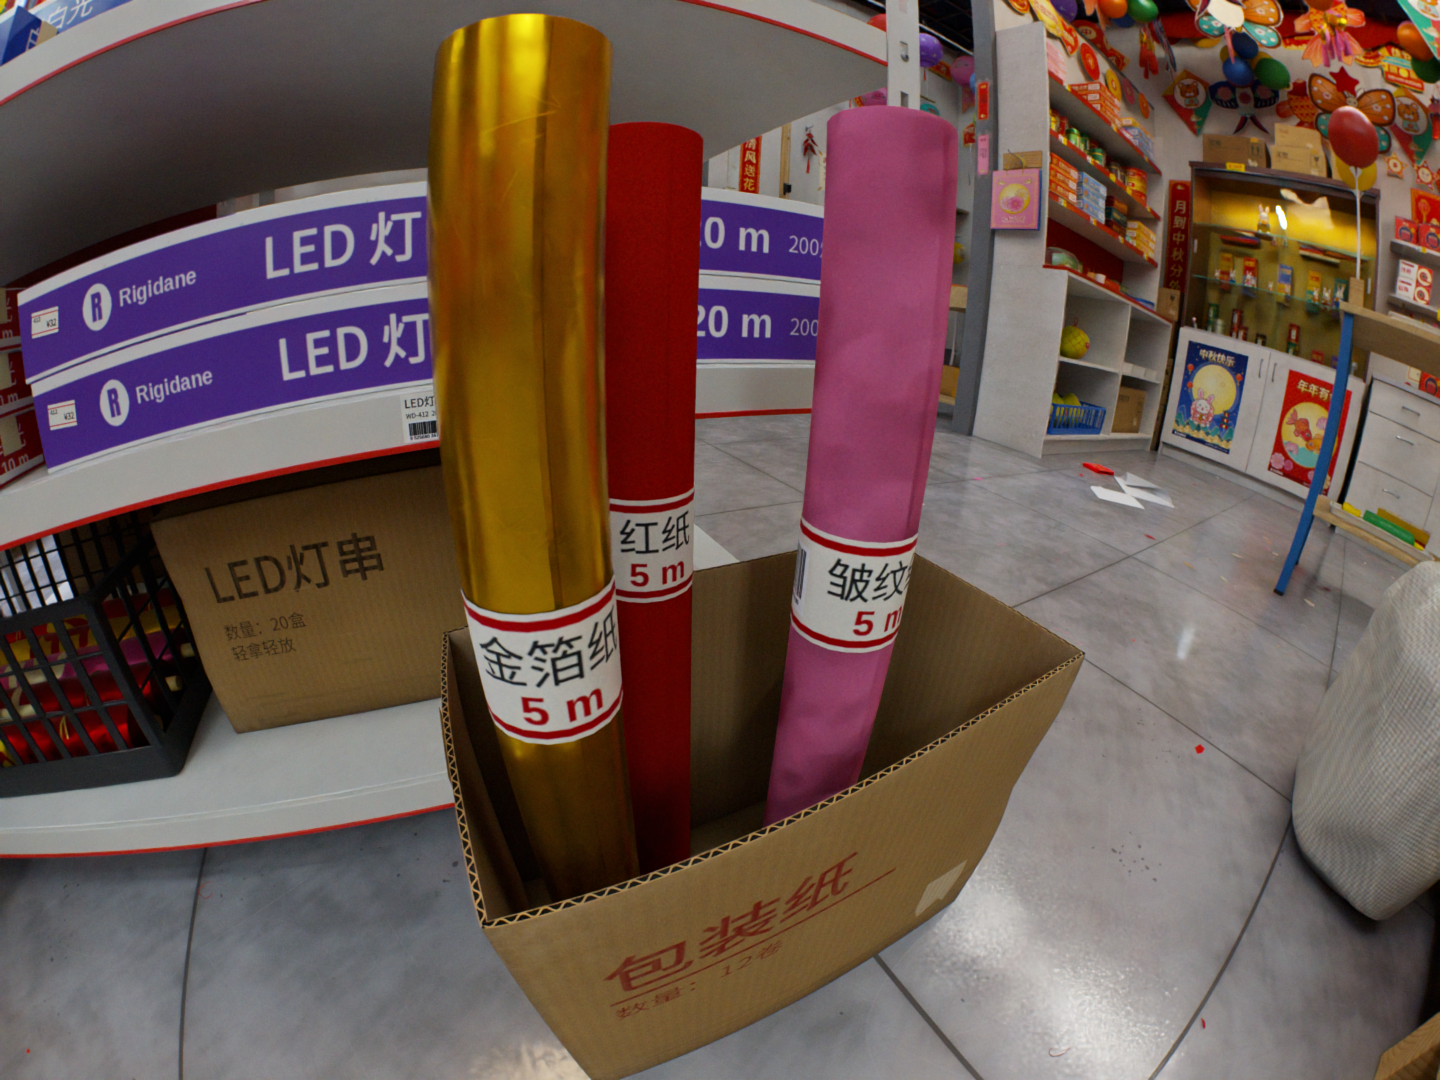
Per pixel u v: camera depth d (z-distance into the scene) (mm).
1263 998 220
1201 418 2281
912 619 416
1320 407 1582
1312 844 306
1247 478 2116
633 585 250
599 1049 222
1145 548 1185
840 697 233
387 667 427
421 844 438
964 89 3307
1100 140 1856
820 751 249
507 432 124
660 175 174
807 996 335
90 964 184
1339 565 1181
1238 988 242
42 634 363
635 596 252
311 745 385
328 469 377
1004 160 1714
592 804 189
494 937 141
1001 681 343
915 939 375
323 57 206
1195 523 1426
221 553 321
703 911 187
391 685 435
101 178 197
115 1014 161
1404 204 814
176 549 298
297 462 250
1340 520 785
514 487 131
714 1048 296
